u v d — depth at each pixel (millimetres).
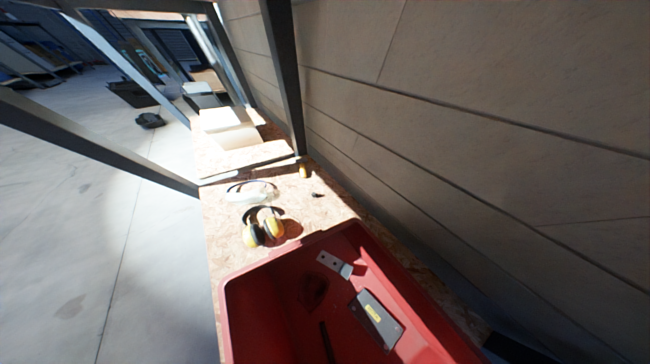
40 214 696
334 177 704
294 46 355
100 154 363
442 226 315
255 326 226
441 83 188
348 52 276
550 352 264
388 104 266
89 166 948
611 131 117
